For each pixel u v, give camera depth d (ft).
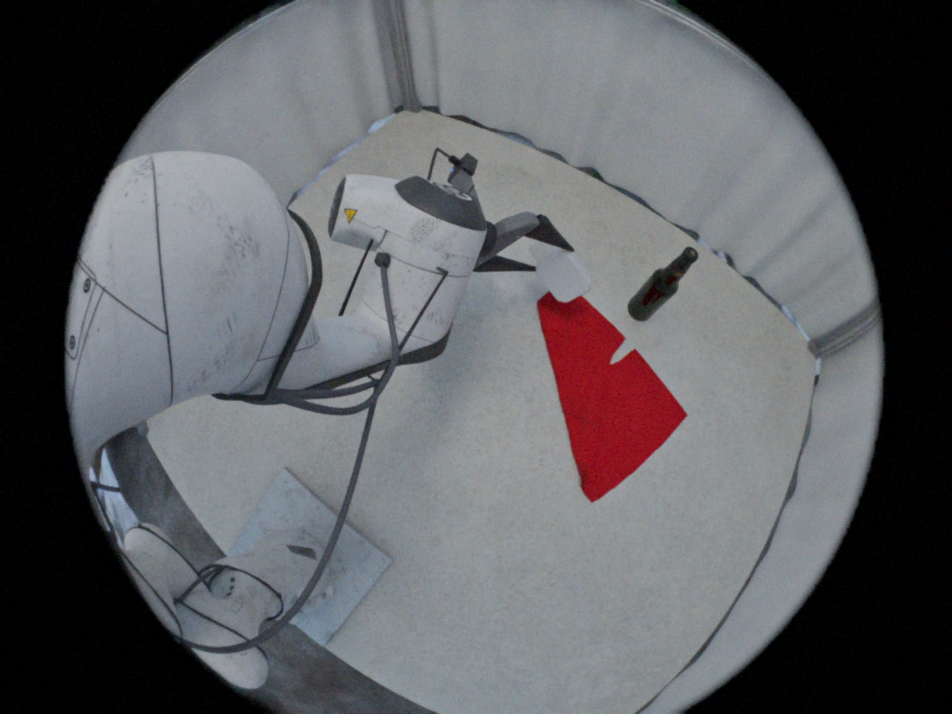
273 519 1.809
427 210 0.845
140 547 0.596
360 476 1.954
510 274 2.331
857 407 1.296
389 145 2.784
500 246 1.509
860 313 1.373
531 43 1.800
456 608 1.707
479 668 1.565
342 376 0.770
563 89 2.052
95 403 0.166
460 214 0.875
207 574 0.864
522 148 2.731
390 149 2.764
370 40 1.997
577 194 2.557
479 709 1.437
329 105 2.279
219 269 0.283
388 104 2.804
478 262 1.631
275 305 0.392
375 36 1.983
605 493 1.892
